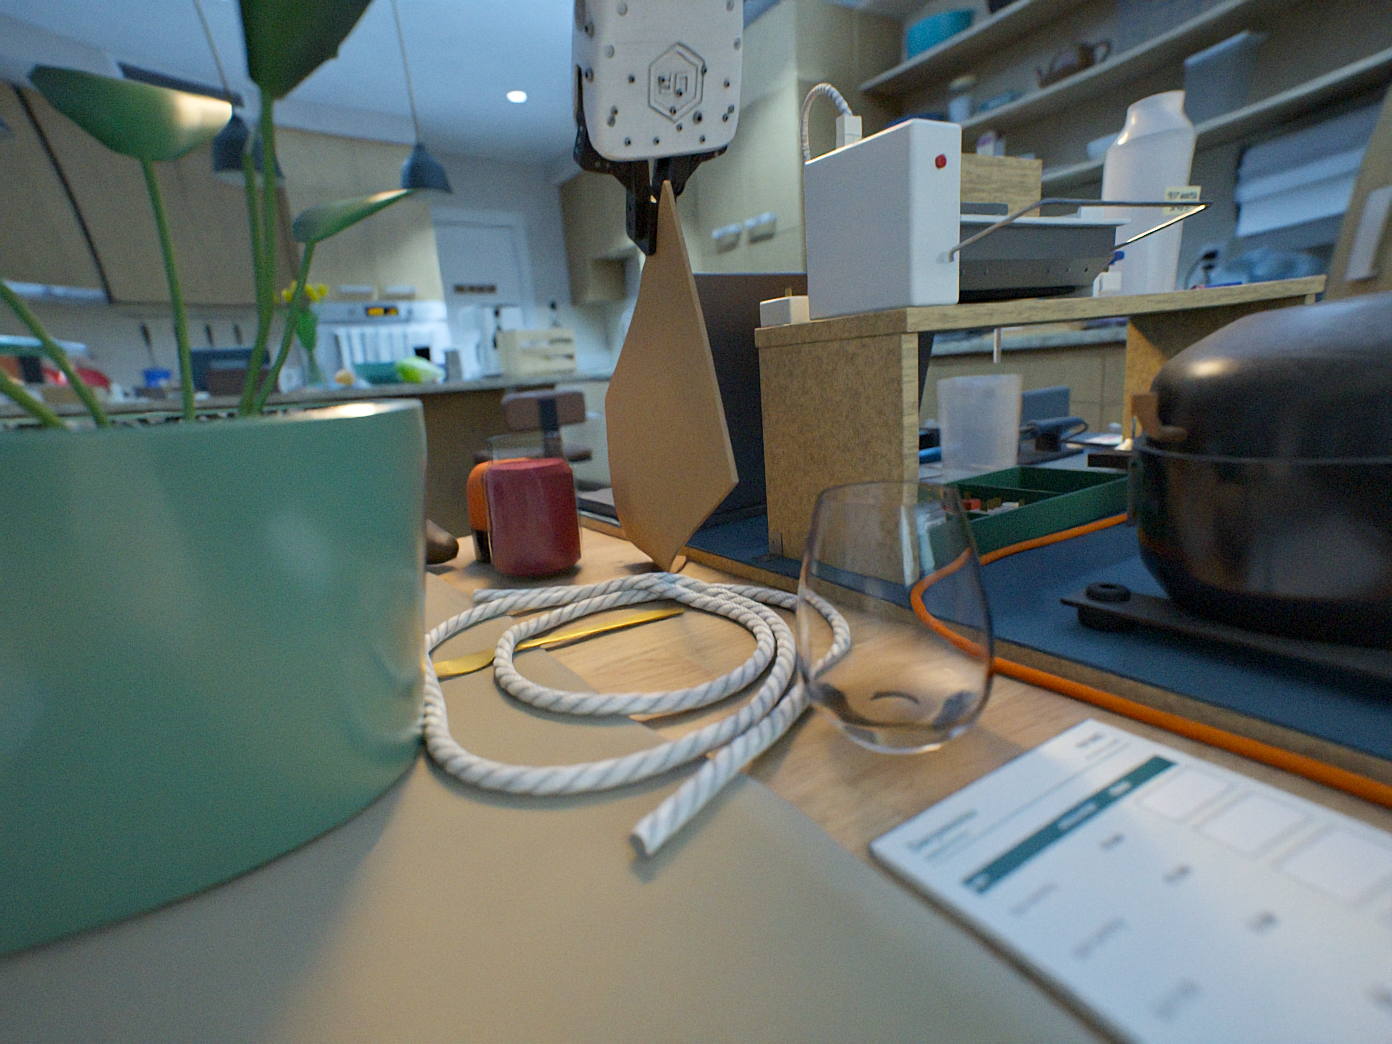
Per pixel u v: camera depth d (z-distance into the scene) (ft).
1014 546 1.842
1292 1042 0.672
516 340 9.990
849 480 1.717
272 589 0.861
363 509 0.938
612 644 1.575
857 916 0.773
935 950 0.730
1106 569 1.686
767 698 1.208
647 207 1.681
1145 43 8.140
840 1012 0.673
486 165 18.225
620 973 0.728
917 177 1.487
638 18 1.379
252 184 1.061
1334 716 1.057
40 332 1.027
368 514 0.947
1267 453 1.096
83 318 14.626
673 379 1.671
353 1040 0.706
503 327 11.292
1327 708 1.076
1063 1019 0.668
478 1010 0.710
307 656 0.907
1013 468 2.502
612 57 1.402
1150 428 1.134
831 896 0.800
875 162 1.550
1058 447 3.214
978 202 2.062
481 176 18.185
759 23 10.857
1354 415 1.049
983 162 2.066
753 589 1.767
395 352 15.318
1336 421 1.056
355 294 15.025
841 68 10.860
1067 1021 0.667
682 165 1.652
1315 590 1.100
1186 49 8.401
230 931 0.857
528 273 19.015
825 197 1.675
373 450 0.941
